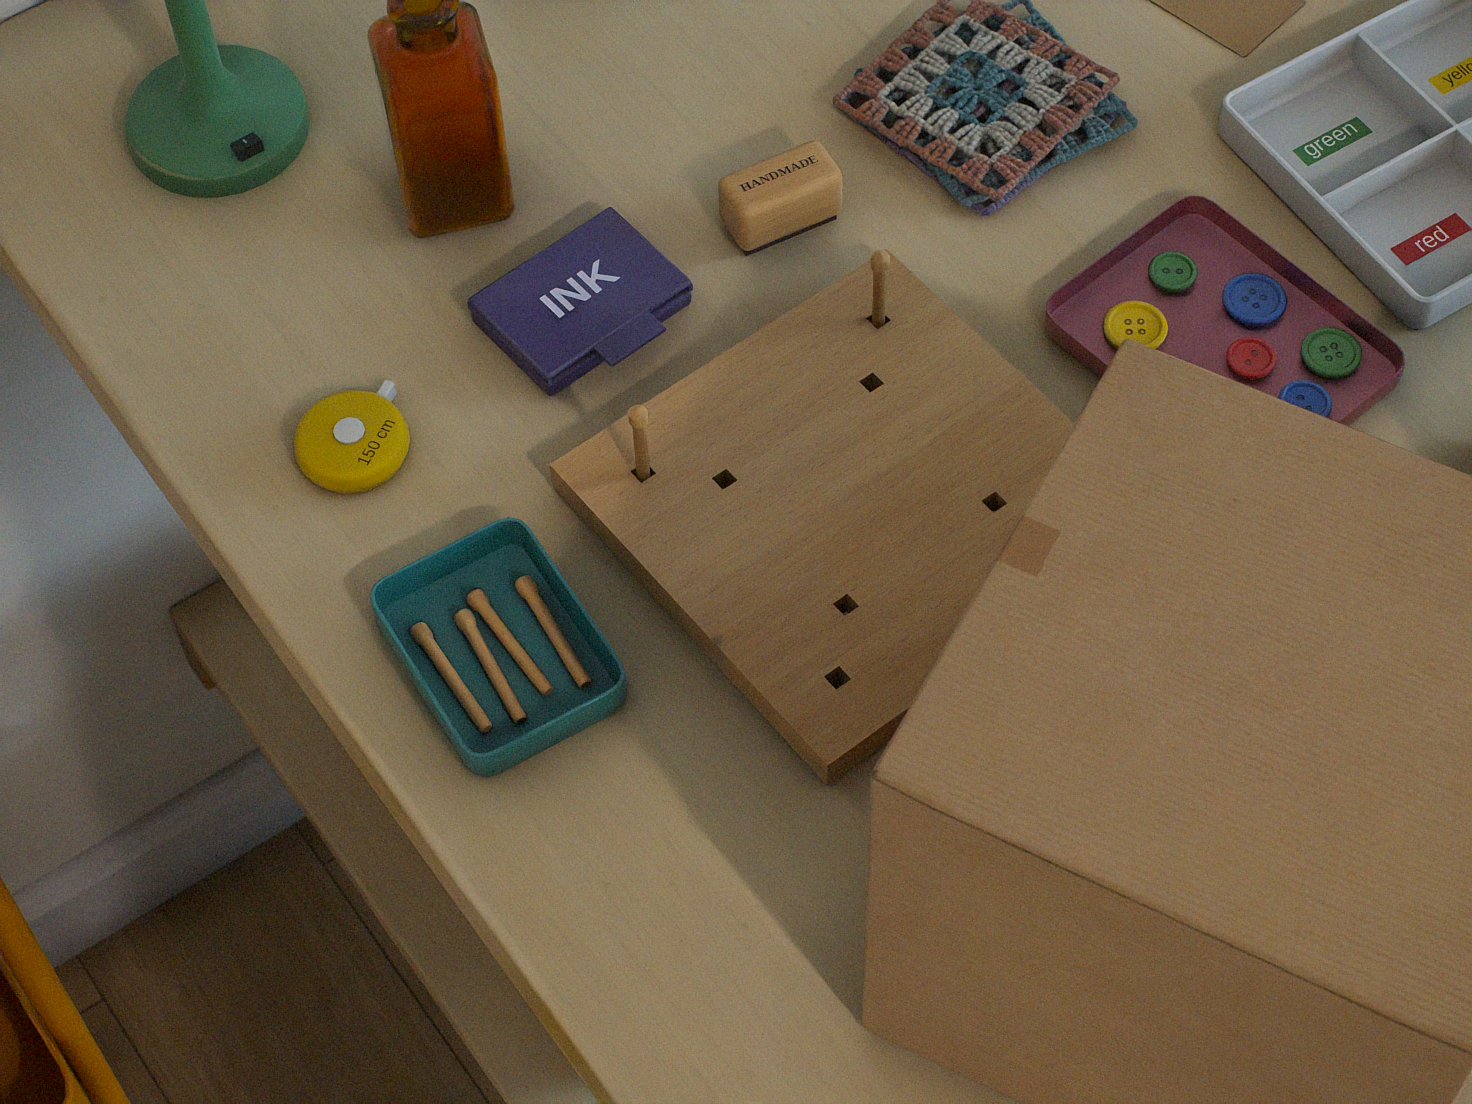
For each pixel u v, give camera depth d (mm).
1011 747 863
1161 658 879
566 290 1212
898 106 1292
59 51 1326
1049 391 1196
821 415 1167
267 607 1144
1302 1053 858
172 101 1274
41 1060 1487
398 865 1674
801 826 1080
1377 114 1278
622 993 1042
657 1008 1038
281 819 2038
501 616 1133
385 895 1662
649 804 1087
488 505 1169
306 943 1998
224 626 1773
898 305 1199
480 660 1116
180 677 1852
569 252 1224
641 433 1124
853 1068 1022
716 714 1109
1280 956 821
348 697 1118
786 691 1091
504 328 1201
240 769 1969
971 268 1236
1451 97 1283
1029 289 1228
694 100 1297
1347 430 929
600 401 1199
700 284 1234
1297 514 909
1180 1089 928
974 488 1144
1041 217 1251
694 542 1132
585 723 1098
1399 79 1268
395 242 1252
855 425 1164
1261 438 927
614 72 1308
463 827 1083
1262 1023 856
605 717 1107
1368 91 1286
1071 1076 967
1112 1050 931
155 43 1327
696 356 1211
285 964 1989
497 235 1253
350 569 1153
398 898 1661
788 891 1064
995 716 870
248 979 1983
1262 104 1280
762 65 1308
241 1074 1942
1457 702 867
